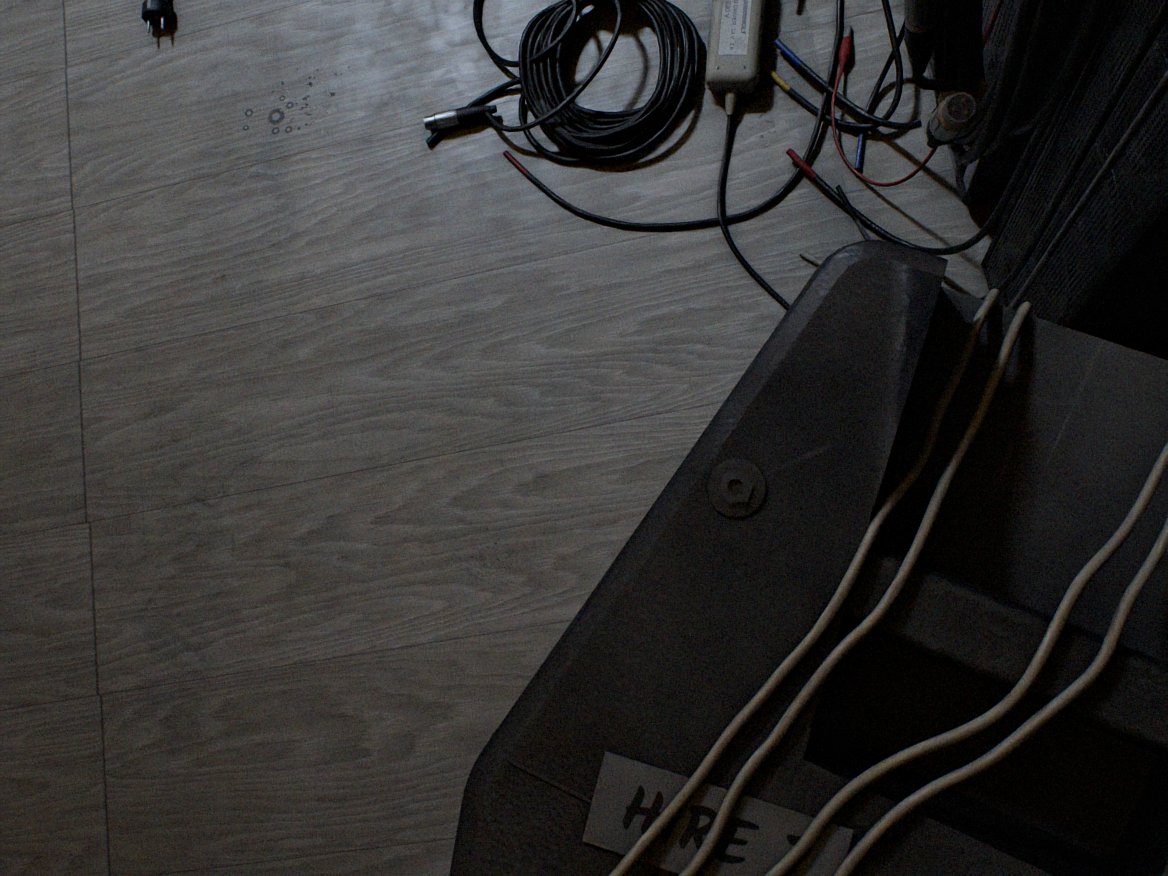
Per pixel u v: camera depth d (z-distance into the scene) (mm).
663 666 435
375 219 1209
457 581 1112
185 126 1286
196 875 1112
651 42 1179
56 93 1335
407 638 1112
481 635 1096
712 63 1121
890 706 459
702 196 1133
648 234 1138
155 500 1202
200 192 1264
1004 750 401
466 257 1177
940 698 455
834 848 407
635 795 426
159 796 1136
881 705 460
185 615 1168
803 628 426
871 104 1107
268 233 1235
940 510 469
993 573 460
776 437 442
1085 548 454
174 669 1159
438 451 1142
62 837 1151
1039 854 408
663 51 1140
